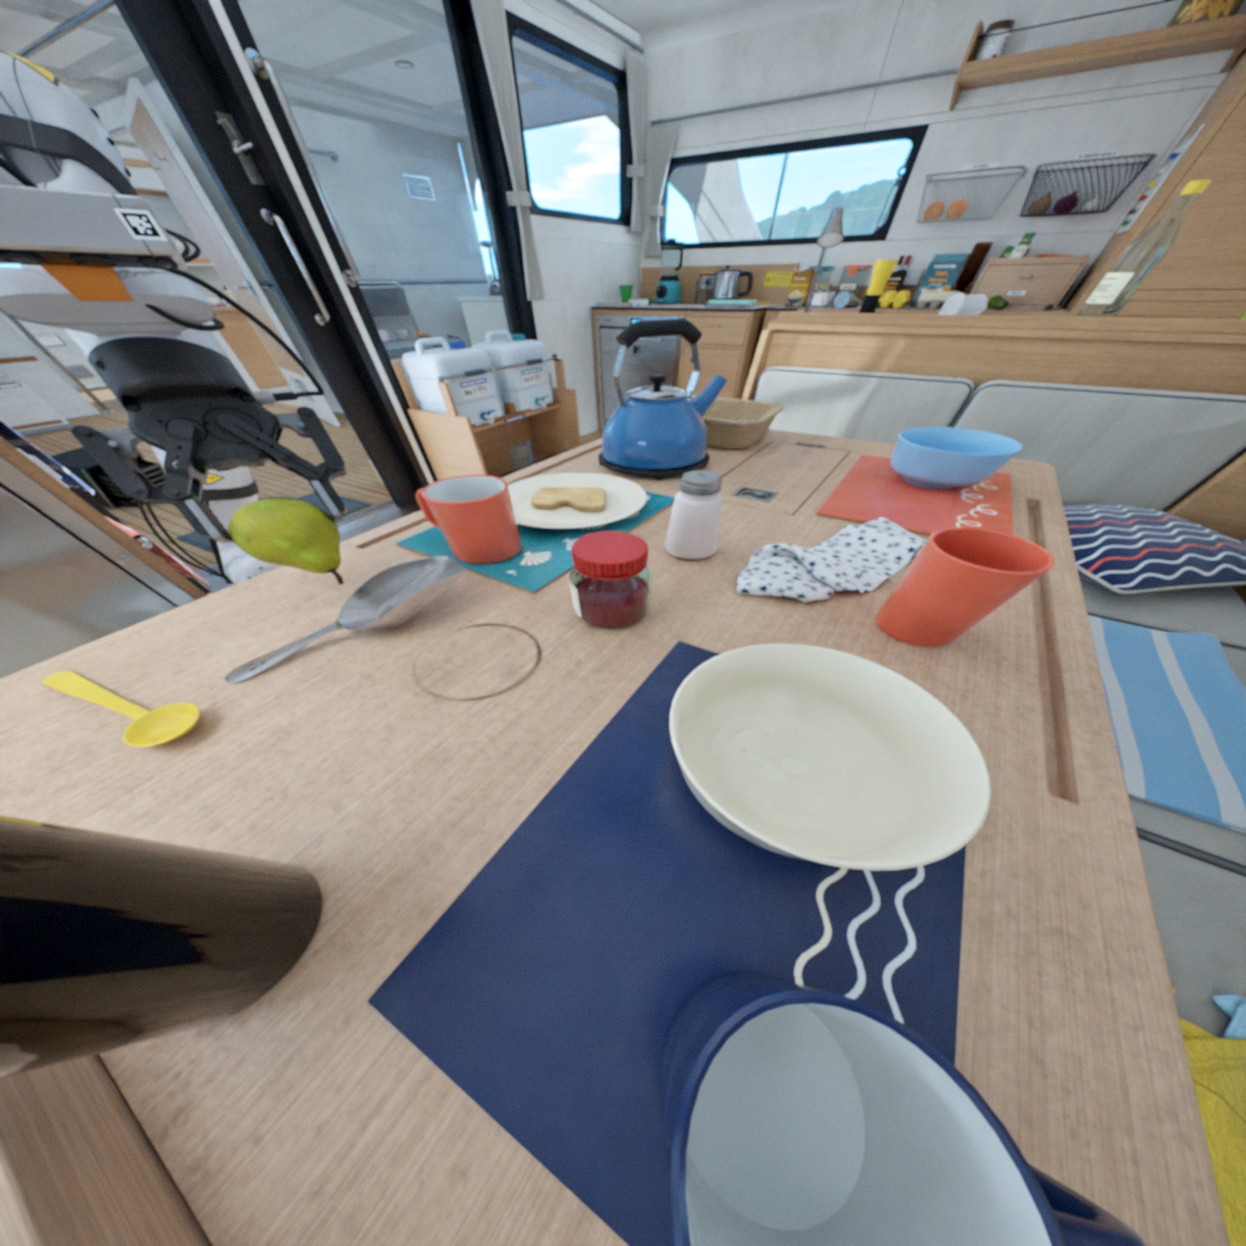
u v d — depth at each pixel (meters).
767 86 1.842
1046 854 0.221
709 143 2.052
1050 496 0.576
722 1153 0.141
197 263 3.804
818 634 0.359
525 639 0.358
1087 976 0.182
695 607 0.390
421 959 0.186
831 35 1.676
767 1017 0.167
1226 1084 0.332
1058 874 0.213
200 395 0.287
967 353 1.047
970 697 0.303
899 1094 0.130
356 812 0.243
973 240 1.889
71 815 0.243
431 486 0.409
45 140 0.238
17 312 0.221
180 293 0.239
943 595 0.298
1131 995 0.177
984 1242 0.098
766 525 0.518
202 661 0.342
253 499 0.653
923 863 0.158
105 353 0.256
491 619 0.380
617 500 0.557
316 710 0.301
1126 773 0.546
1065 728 0.285
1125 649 0.725
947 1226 0.106
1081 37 1.450
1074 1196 0.107
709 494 0.390
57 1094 0.148
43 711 0.303
